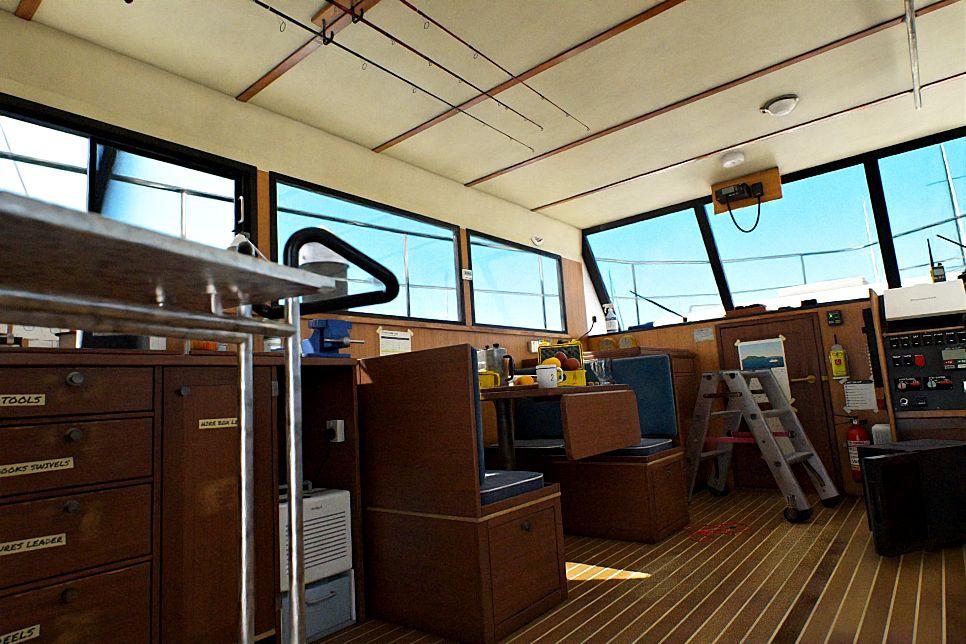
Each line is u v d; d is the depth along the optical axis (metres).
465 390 1.695
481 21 1.904
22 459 1.232
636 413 2.530
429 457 1.774
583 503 2.771
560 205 3.834
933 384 2.777
